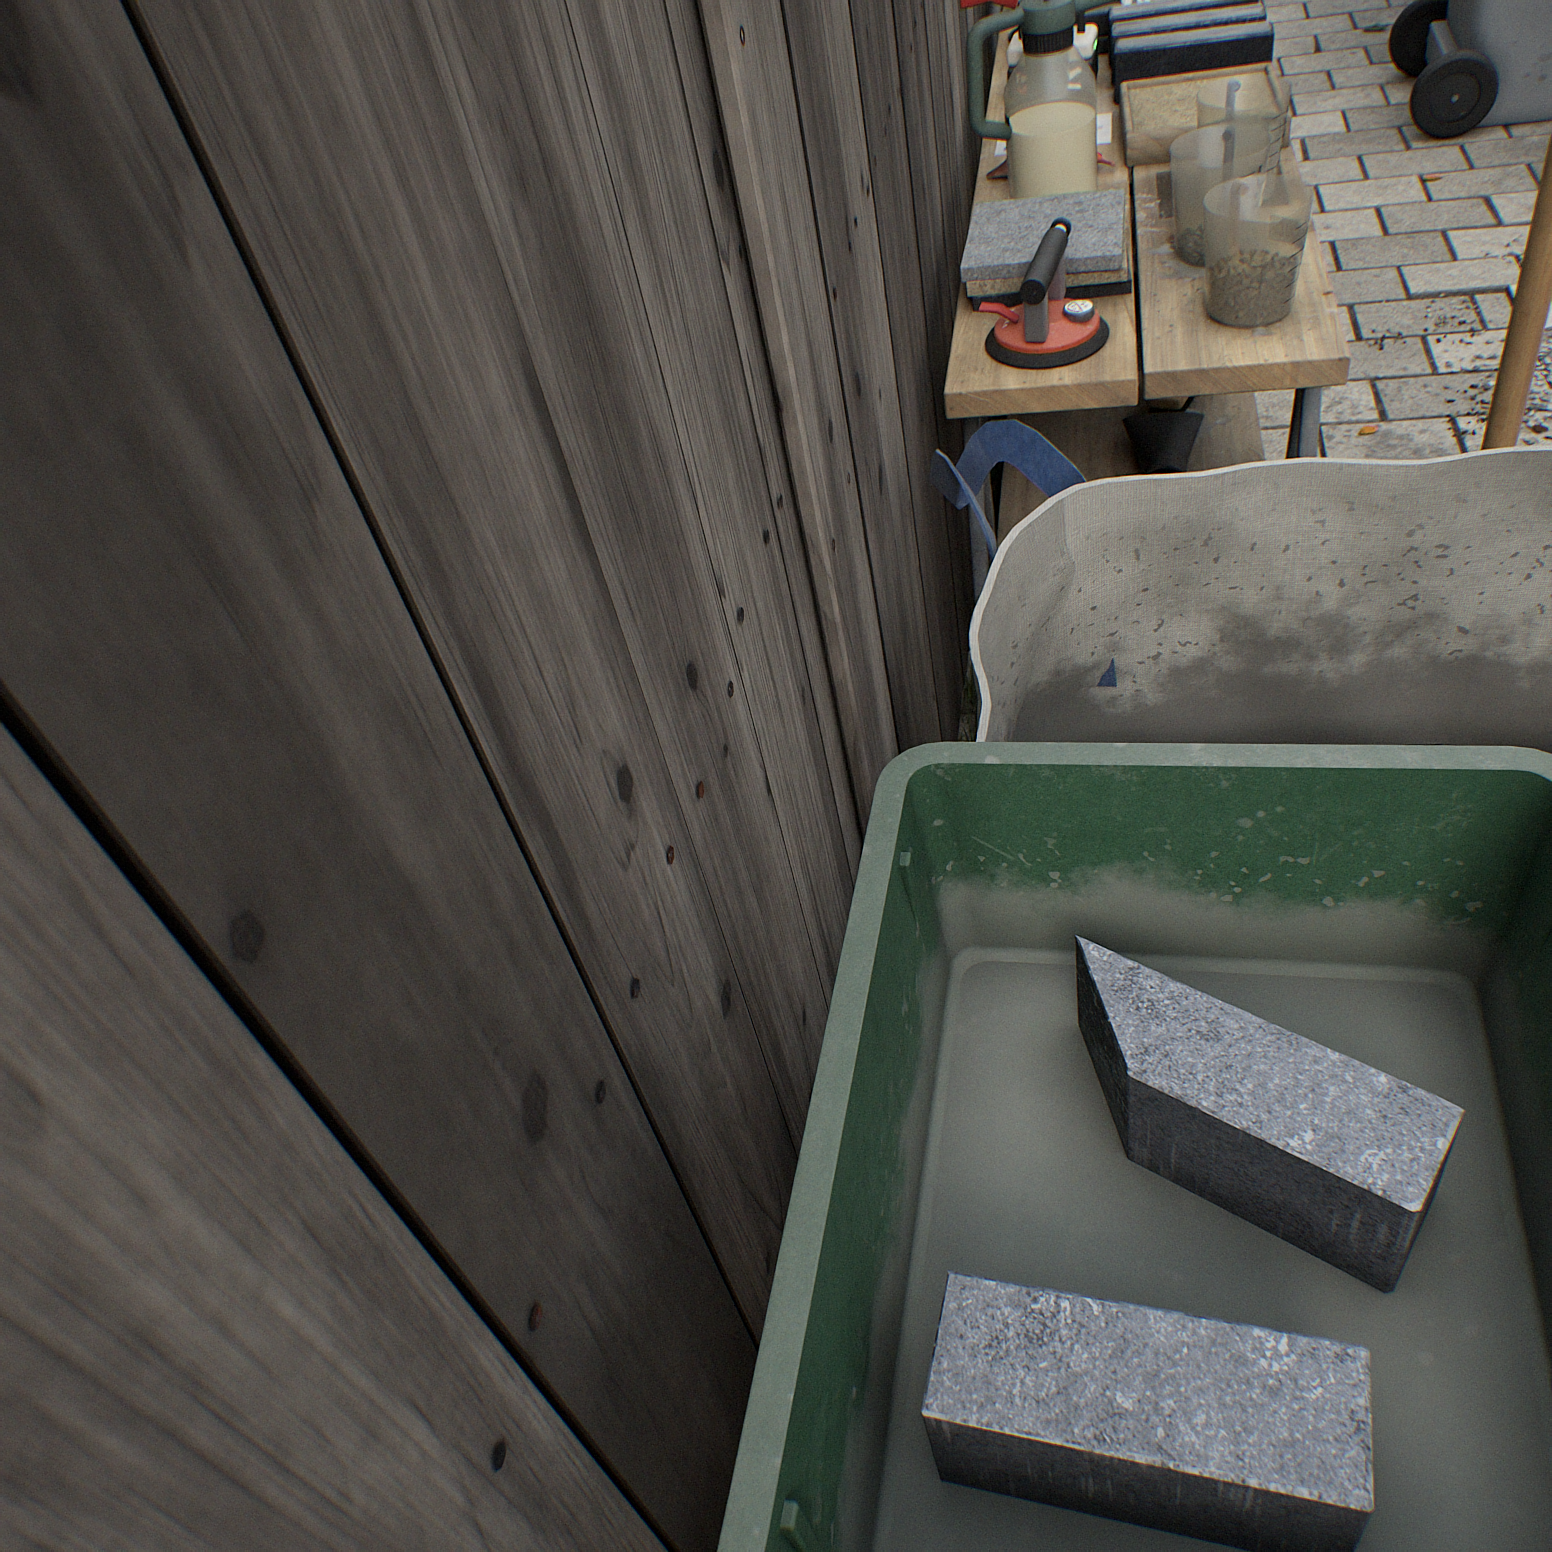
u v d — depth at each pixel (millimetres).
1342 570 1407
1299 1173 570
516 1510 485
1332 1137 564
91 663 285
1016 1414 507
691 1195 694
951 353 1625
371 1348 390
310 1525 359
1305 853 667
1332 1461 477
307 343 363
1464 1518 526
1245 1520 505
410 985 415
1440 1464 541
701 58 728
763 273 814
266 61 346
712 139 748
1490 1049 661
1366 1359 500
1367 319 2758
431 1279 426
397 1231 406
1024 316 1531
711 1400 726
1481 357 2585
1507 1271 590
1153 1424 496
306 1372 358
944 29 1871
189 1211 313
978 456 1438
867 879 627
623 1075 595
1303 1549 512
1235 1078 592
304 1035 360
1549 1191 574
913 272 1553
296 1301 354
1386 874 666
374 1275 392
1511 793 618
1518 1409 550
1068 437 2130
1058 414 2184
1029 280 1494
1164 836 679
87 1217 281
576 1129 543
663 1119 651
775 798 880
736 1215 777
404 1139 411
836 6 1103
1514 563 1375
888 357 1360
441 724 434
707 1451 718
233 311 331
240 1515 330
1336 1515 477
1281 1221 606
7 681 263
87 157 284
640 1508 623
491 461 471
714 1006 735
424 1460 420
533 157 509
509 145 489
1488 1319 577
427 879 425
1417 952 697
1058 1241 635
